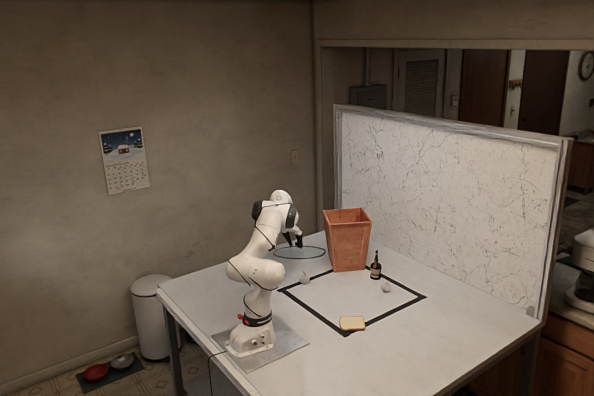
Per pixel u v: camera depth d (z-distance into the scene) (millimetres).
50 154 3010
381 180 2959
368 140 2977
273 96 3852
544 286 2192
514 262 2335
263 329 2072
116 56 3097
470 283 2576
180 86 3390
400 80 4636
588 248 2223
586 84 6791
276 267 1986
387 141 2849
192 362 3460
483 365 1999
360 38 3499
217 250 3892
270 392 1847
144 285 3360
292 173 4147
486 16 2671
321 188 4260
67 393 3191
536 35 2470
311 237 3221
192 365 3429
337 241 2671
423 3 2992
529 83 5946
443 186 2585
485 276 2489
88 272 3325
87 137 3112
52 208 3092
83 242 3257
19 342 3171
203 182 3673
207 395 2809
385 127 2838
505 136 2191
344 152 3186
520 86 5784
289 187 4164
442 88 5021
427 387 1852
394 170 2853
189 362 3461
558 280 2605
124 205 3360
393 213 2935
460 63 5093
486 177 2361
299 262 2877
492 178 2336
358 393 1830
